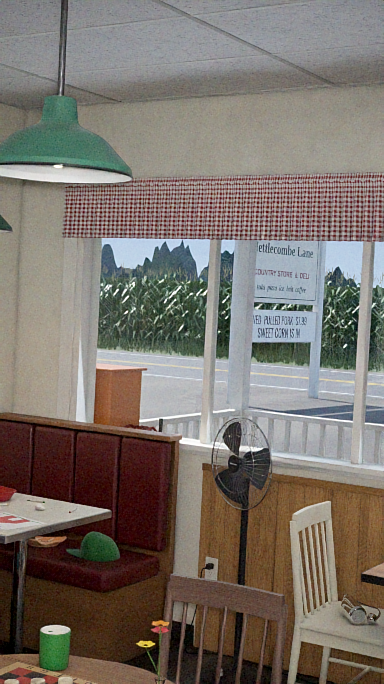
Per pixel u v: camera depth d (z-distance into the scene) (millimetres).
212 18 3776
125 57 4456
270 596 3065
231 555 5149
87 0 3628
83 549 5049
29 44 4313
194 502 5272
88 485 5405
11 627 4609
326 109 4874
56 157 2225
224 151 5165
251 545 5089
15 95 5446
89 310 5701
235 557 5138
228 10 3660
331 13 3637
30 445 5619
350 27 3806
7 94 5430
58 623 5021
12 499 4915
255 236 4980
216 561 5188
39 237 5793
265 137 5044
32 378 5827
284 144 4991
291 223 4874
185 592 3200
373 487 4762
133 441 5258
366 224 4679
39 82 5078
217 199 5089
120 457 5330
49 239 5755
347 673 4828
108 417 5802
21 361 5868
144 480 5220
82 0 3631
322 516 4506
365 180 4686
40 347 5795
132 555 5158
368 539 4768
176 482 5241
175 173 5318
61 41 2372
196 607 5134
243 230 5006
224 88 4996
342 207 4770
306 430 7800
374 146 4751
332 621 4260
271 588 5033
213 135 5198
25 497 4978
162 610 5244
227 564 5162
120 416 5885
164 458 5167
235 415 8011
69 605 4985
